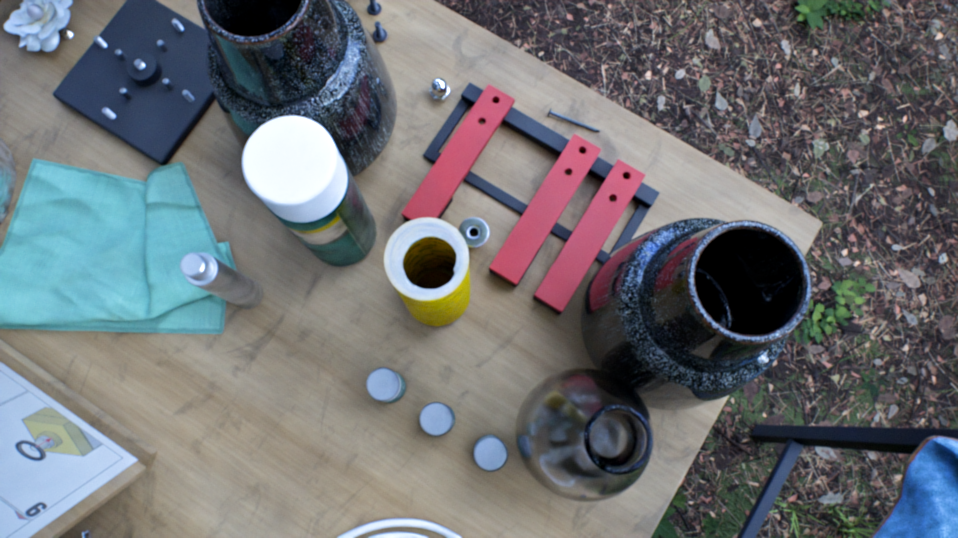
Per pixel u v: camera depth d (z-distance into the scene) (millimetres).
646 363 476
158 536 572
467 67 653
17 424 538
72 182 632
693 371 465
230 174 634
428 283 613
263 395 594
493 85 649
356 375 597
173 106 634
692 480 1307
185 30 649
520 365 598
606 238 599
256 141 441
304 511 575
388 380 548
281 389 595
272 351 602
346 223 512
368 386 547
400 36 660
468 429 588
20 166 636
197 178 633
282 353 601
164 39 648
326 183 437
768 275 471
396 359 600
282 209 444
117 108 634
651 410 590
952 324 1363
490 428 588
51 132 643
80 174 633
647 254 482
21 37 648
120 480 541
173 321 606
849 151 1435
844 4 1501
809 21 1479
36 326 606
